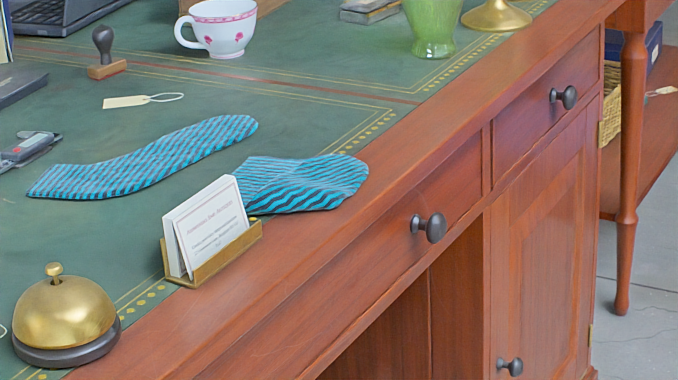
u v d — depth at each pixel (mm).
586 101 1715
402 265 1251
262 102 1347
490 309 1511
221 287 970
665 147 2506
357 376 1639
